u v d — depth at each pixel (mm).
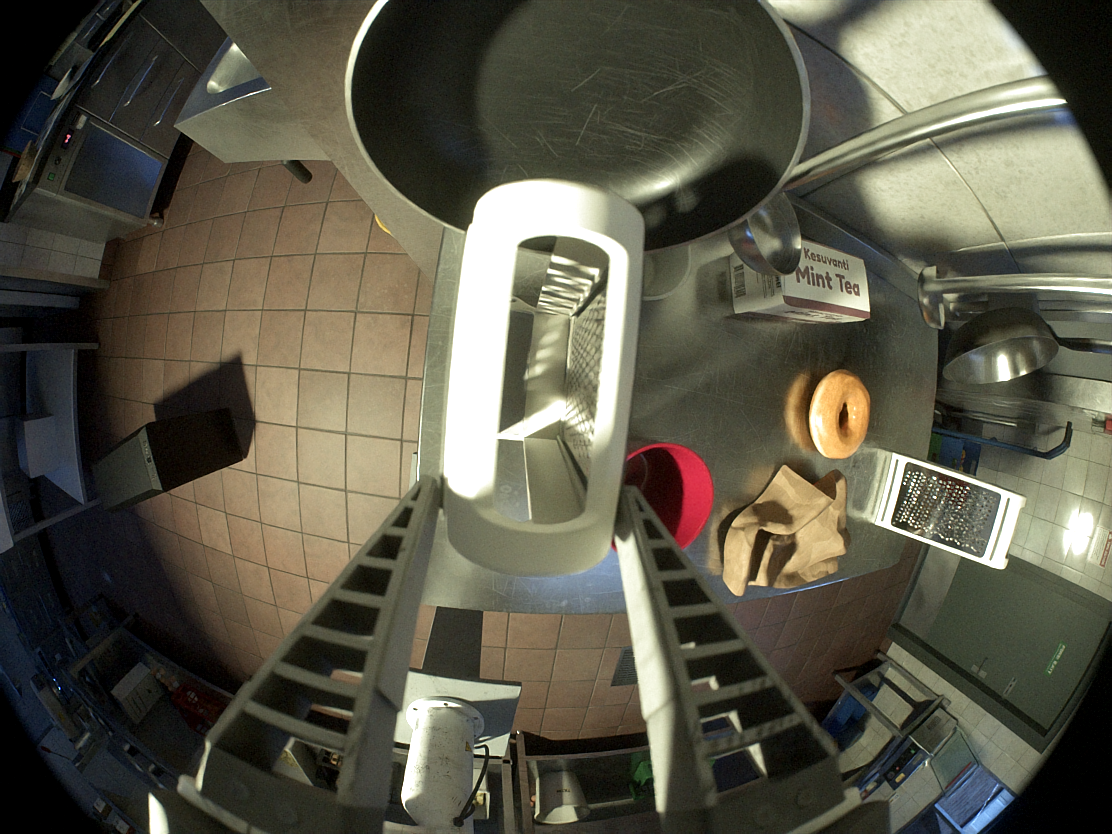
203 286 1025
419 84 112
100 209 481
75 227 460
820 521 340
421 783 290
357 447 1181
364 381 1159
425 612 1276
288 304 1091
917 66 55
